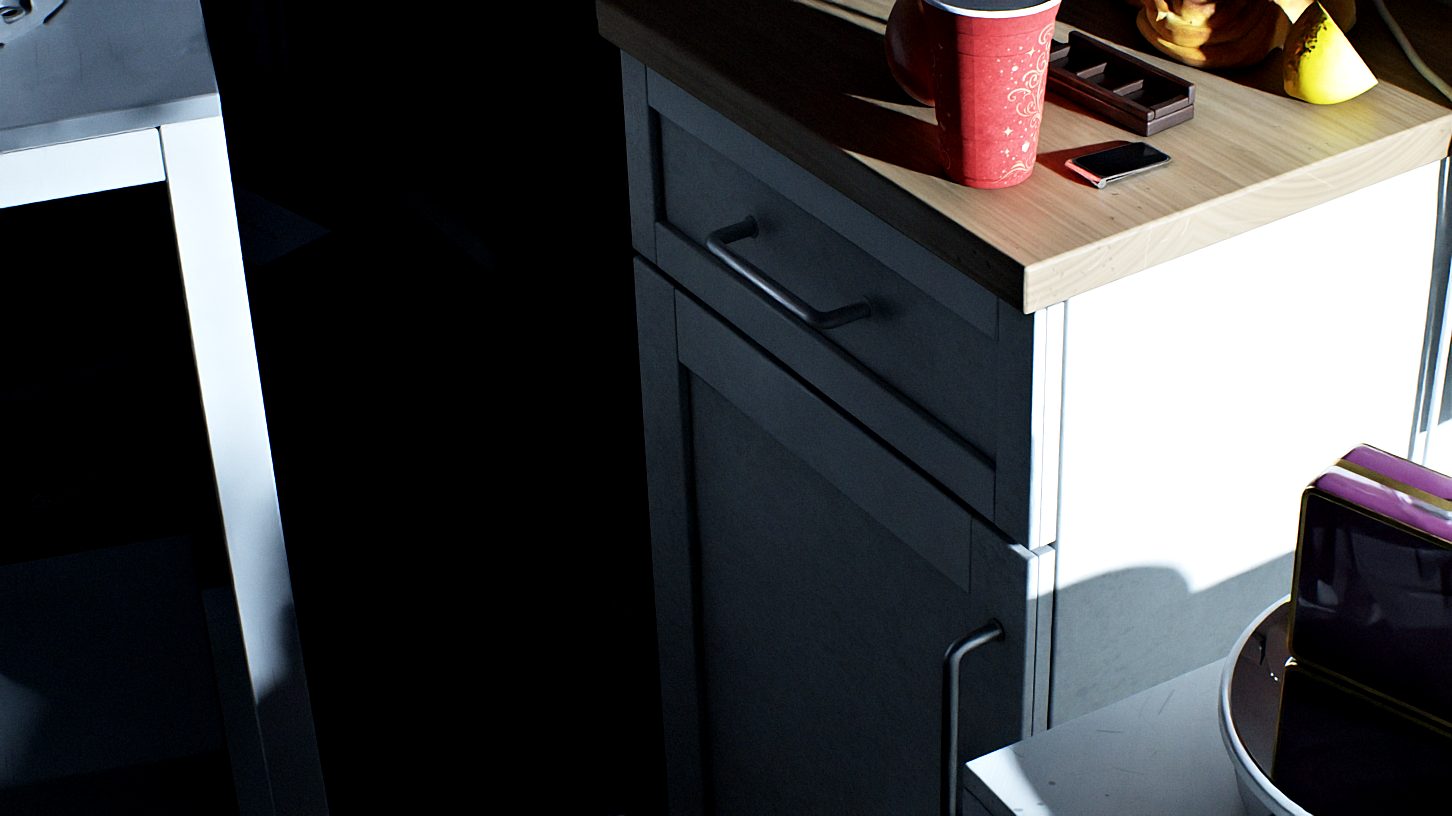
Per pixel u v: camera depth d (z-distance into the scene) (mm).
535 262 2388
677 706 1907
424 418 2720
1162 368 1413
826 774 1745
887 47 1462
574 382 2442
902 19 1446
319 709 2320
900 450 1508
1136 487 1445
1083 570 1451
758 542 1724
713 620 1824
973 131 1370
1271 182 1392
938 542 1503
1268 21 1507
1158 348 1404
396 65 3123
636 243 1723
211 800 1899
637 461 2493
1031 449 1387
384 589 2473
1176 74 1508
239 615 1726
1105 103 1456
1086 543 1442
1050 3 1330
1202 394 1441
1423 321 1527
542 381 2456
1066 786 1281
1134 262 1358
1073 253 1331
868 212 1456
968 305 1396
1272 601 1564
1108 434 1412
